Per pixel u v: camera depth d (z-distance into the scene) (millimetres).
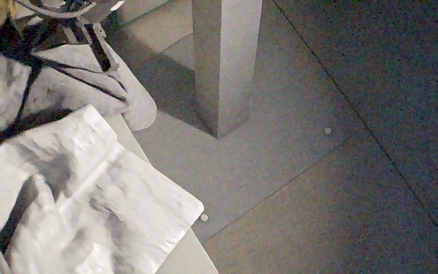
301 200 1856
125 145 945
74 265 861
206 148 1890
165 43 2012
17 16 1013
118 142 946
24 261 815
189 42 2000
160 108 1928
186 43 1999
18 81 929
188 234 904
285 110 1931
